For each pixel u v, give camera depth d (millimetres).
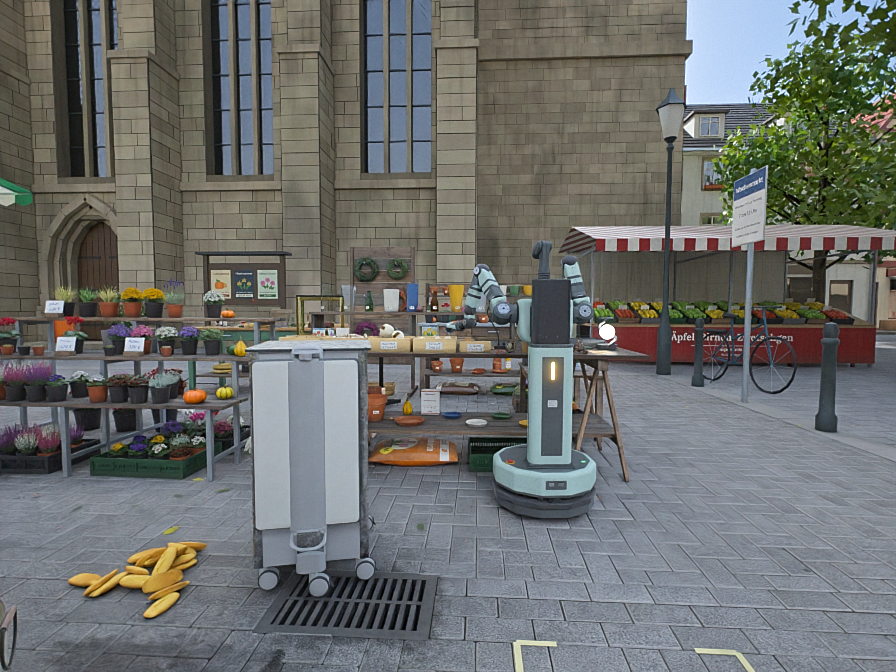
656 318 8453
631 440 3609
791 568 1812
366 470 1690
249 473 2840
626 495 2519
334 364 1553
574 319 2391
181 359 2981
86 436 3652
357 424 1579
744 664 1314
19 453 2915
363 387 1669
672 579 1735
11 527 2131
